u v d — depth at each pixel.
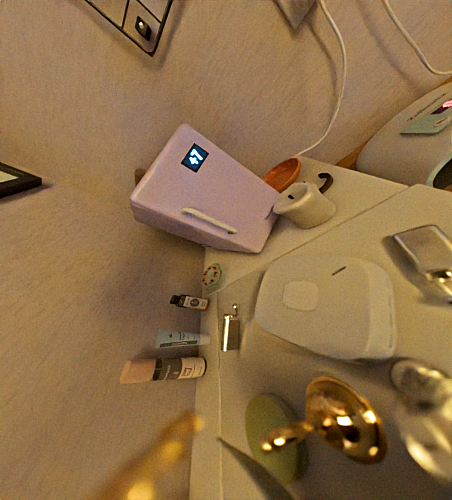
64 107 0.355
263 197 0.317
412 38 0.310
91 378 0.242
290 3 0.267
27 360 0.221
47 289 0.287
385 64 0.335
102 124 0.383
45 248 0.333
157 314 0.365
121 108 0.362
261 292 0.232
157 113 0.373
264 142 0.436
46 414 0.200
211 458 0.207
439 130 0.220
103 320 0.301
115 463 0.203
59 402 0.212
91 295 0.319
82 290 0.316
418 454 0.057
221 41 0.298
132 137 0.407
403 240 0.159
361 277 0.147
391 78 0.352
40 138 0.397
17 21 0.268
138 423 0.236
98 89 0.337
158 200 0.227
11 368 0.209
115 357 0.274
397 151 0.268
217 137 0.419
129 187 0.513
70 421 0.206
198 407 0.264
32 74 0.315
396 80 0.355
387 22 0.293
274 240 0.333
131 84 0.334
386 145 0.286
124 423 0.229
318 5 0.275
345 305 0.145
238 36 0.295
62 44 0.289
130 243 0.468
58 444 0.191
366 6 0.278
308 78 0.344
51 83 0.326
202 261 0.598
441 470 0.054
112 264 0.390
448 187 0.251
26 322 0.245
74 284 0.316
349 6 0.277
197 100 0.360
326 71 0.337
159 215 0.257
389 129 0.289
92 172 0.469
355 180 0.254
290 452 0.142
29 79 0.319
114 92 0.342
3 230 0.314
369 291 0.137
